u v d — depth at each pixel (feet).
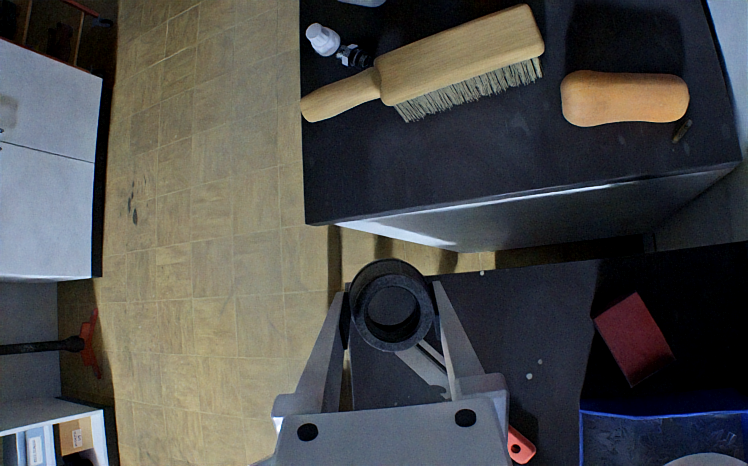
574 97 1.345
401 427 0.396
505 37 1.419
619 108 1.319
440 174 1.707
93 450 6.223
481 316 1.590
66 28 7.128
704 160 1.305
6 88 5.473
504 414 0.453
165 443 6.020
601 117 1.355
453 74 1.493
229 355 5.606
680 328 1.296
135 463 6.300
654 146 1.383
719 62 1.406
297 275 5.267
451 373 0.539
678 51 1.360
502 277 1.572
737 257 1.236
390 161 1.801
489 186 1.622
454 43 1.496
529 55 1.408
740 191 1.422
